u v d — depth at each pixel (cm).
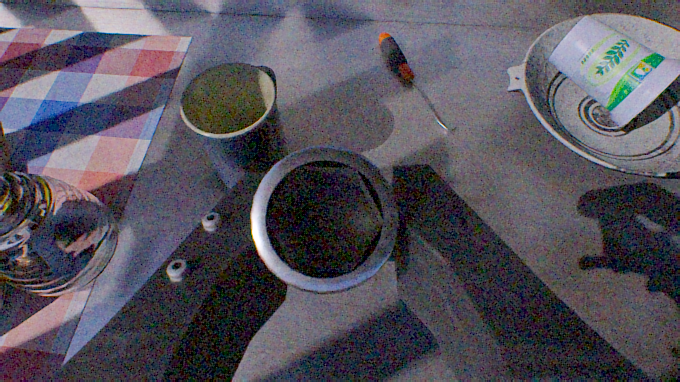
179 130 47.0
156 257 40.0
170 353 6.8
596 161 36.1
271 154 37.5
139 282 39.0
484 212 40.6
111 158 45.6
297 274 8.5
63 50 53.8
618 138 42.2
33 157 46.1
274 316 36.9
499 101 46.8
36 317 37.8
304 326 36.4
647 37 43.9
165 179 44.1
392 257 10.6
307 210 11.7
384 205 8.4
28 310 38.2
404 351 35.1
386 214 8.4
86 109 49.0
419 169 10.1
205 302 7.6
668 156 39.1
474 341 7.3
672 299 36.0
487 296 7.2
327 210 11.7
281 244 8.8
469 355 7.6
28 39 55.1
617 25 44.4
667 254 37.8
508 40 51.0
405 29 52.7
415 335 35.6
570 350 6.3
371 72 49.7
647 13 48.1
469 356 7.7
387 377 34.2
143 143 46.3
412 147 44.5
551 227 39.6
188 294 7.7
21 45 54.6
